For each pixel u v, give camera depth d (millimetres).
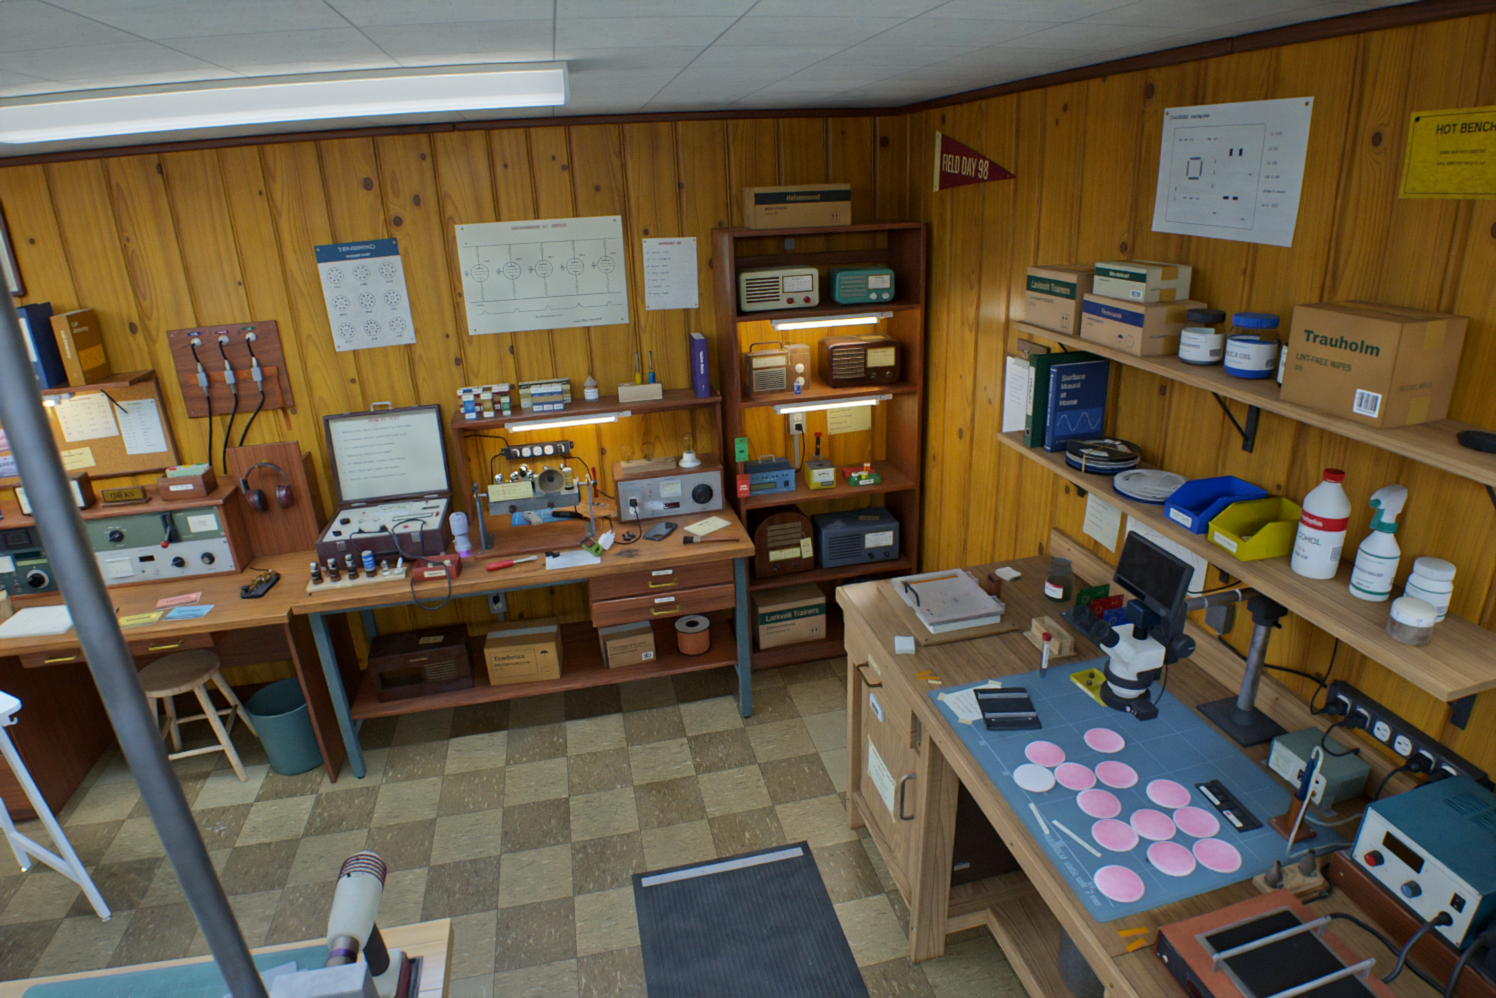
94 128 1548
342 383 3111
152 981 1187
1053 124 2241
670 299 3284
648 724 3239
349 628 3382
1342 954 1080
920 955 2159
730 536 3005
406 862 2574
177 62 1333
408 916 2368
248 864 2563
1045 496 2536
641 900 2410
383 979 1143
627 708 3345
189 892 505
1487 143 1139
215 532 2886
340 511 3139
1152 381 1986
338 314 3022
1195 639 1903
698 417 3479
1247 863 1332
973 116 2666
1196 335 1632
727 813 2753
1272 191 1553
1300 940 1101
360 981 936
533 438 3351
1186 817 1439
